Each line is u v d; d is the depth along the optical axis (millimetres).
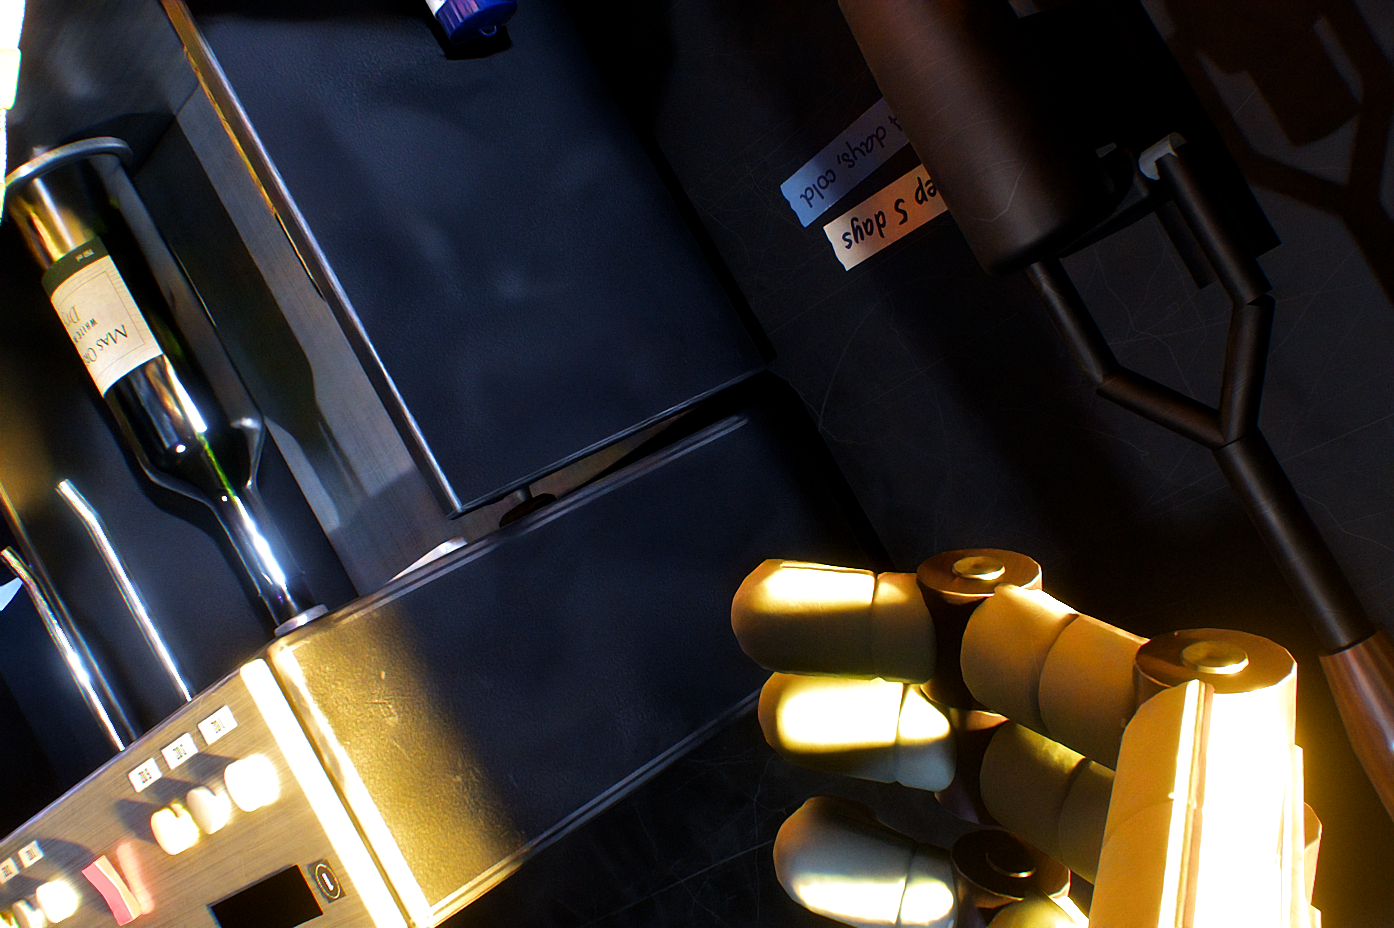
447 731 709
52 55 961
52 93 1004
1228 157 578
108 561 822
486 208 825
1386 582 724
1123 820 148
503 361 797
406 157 809
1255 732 160
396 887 675
